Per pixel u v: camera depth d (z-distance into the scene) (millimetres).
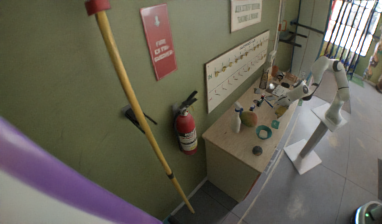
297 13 2205
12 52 208
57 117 376
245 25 973
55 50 302
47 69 304
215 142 1109
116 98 528
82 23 328
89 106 455
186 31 637
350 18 2554
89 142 502
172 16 547
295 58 2421
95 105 472
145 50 534
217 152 1187
